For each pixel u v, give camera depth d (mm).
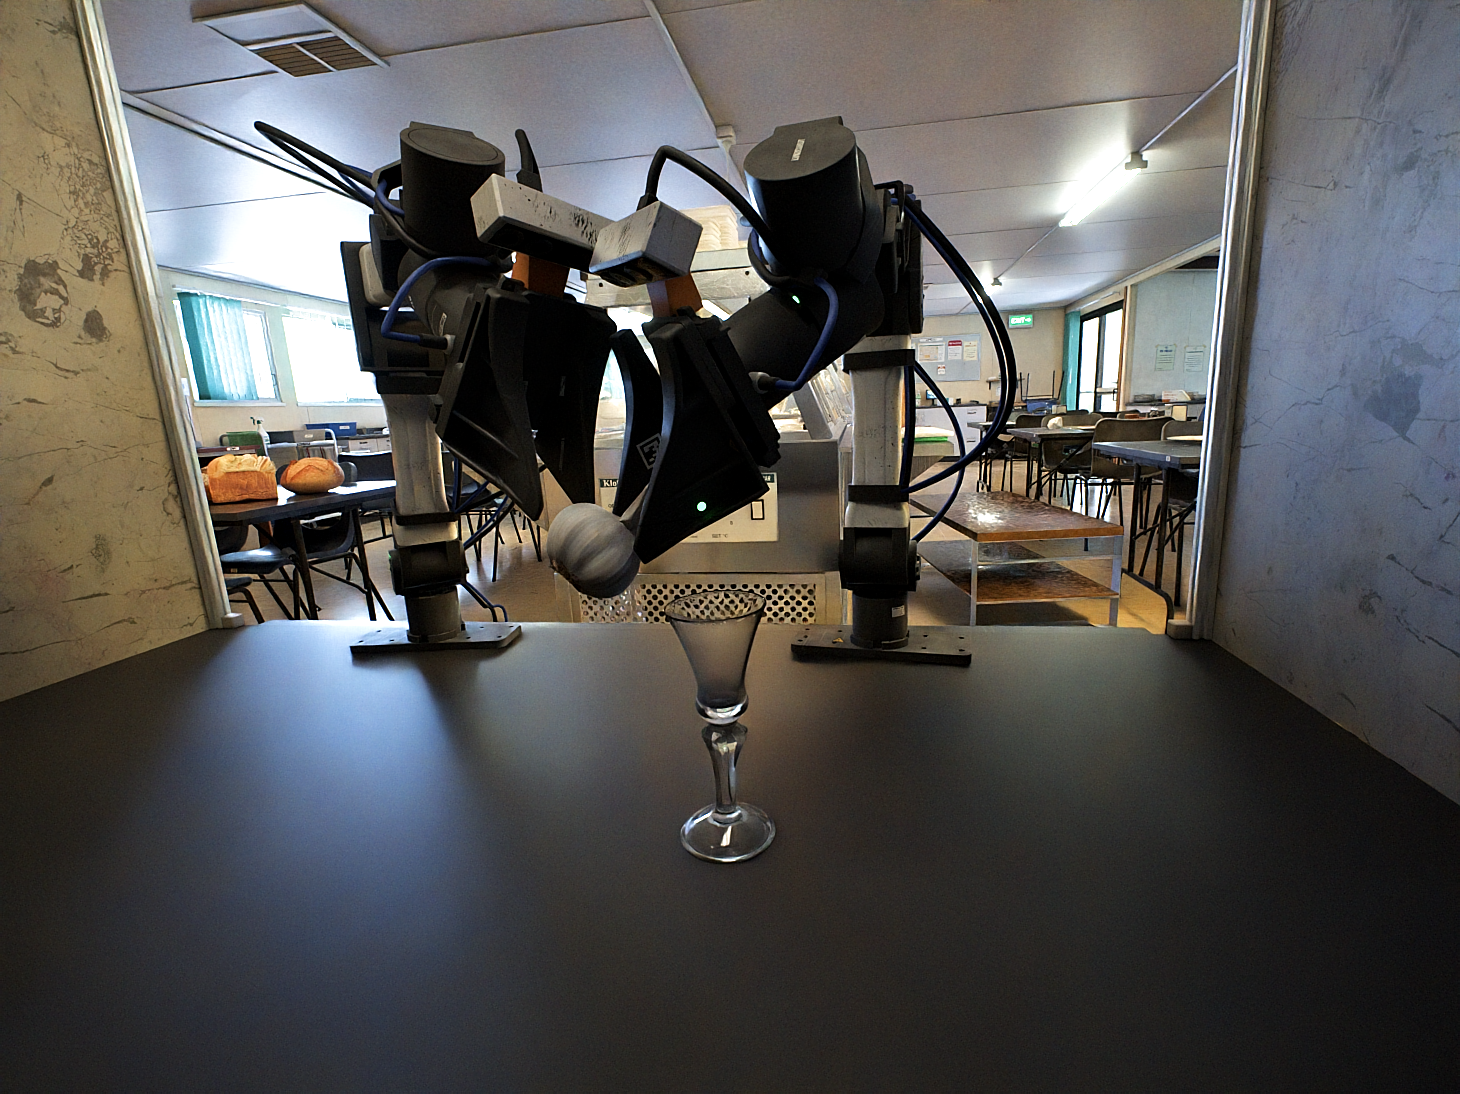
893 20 2357
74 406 794
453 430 388
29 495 750
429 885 403
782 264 343
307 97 2706
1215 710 575
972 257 6369
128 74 2474
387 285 455
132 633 854
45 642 763
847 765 515
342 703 675
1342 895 361
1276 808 438
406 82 2624
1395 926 339
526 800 488
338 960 349
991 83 2864
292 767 552
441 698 676
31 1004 331
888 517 680
